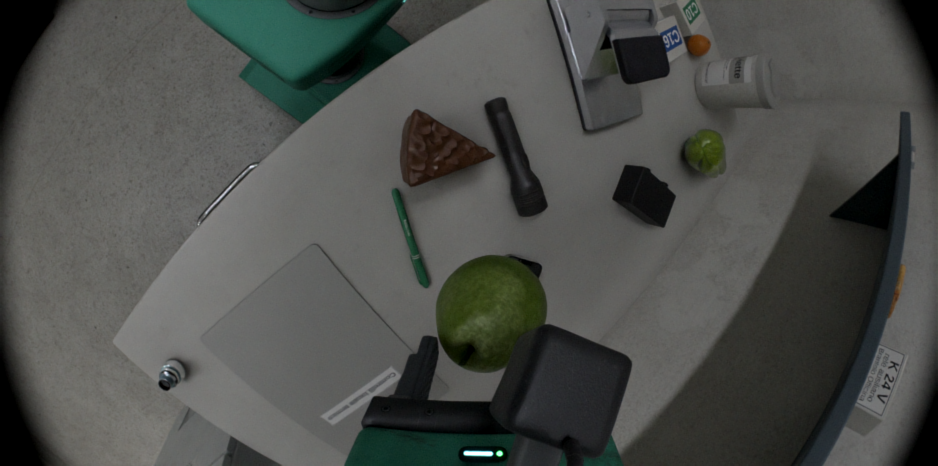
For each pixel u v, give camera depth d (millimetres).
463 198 429
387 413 129
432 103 382
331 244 377
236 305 342
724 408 361
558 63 433
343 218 375
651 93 517
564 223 503
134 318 284
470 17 370
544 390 57
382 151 374
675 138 569
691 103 570
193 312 320
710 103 559
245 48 366
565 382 58
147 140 812
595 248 543
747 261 508
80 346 780
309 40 393
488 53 392
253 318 353
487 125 417
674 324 530
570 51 413
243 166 999
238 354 352
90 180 724
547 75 431
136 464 954
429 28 1131
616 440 435
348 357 415
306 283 372
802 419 265
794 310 378
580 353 60
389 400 138
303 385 398
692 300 539
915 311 204
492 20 381
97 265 793
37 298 643
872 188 305
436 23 1135
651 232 597
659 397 446
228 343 344
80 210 721
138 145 799
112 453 882
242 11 339
